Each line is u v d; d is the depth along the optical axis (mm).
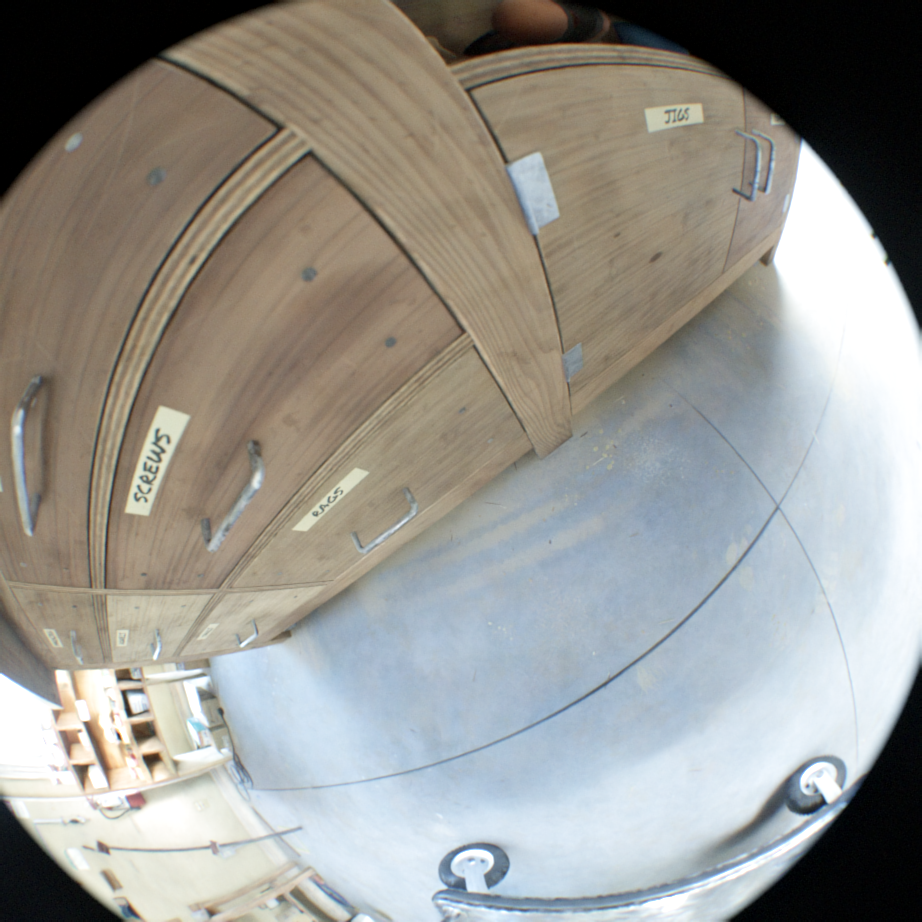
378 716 692
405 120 61
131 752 655
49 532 113
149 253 63
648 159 83
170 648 463
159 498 185
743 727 249
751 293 322
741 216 125
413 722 640
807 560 251
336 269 130
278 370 168
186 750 1213
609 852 283
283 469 249
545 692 511
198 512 227
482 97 51
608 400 534
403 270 149
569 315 248
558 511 564
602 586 499
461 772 552
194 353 124
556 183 113
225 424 177
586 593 513
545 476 586
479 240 146
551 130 72
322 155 68
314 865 739
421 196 107
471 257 156
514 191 116
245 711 1041
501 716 543
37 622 139
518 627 567
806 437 269
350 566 559
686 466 441
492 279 179
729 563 369
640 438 495
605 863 267
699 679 353
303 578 493
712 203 117
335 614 807
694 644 379
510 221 137
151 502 182
